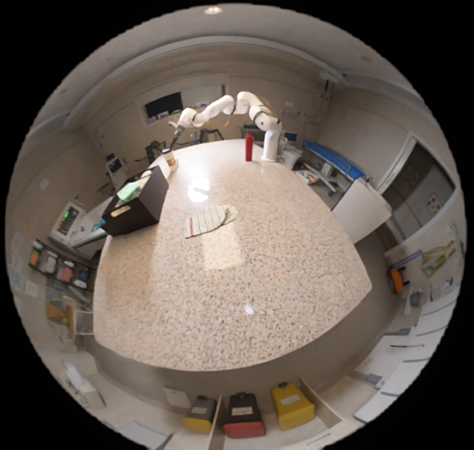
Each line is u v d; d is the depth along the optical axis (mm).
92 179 1071
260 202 427
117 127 859
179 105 1152
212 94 1096
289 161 2052
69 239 509
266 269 287
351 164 1310
